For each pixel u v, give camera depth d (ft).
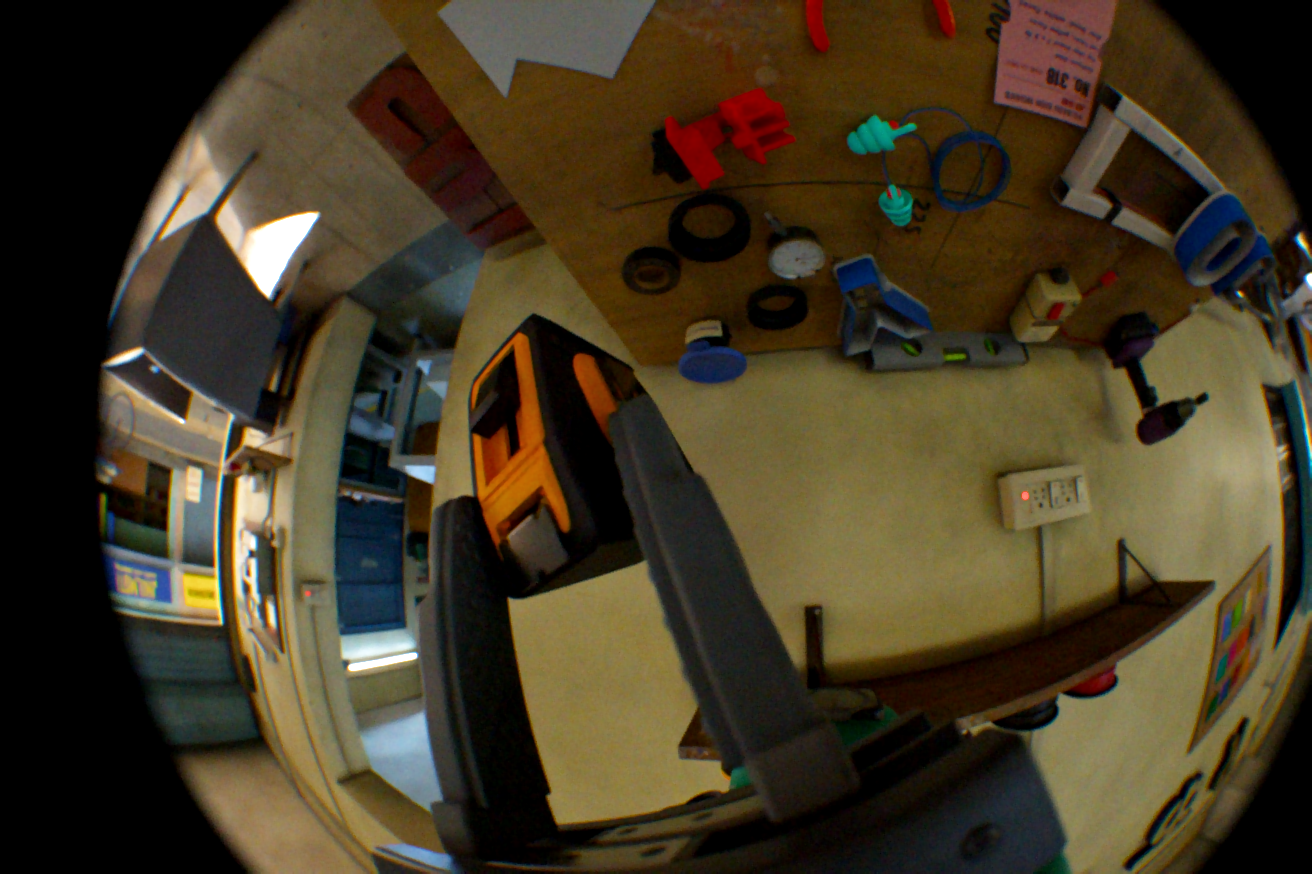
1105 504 1.397
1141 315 1.029
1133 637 0.800
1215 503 1.083
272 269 1.870
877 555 1.584
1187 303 0.769
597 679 1.621
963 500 1.571
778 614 1.590
